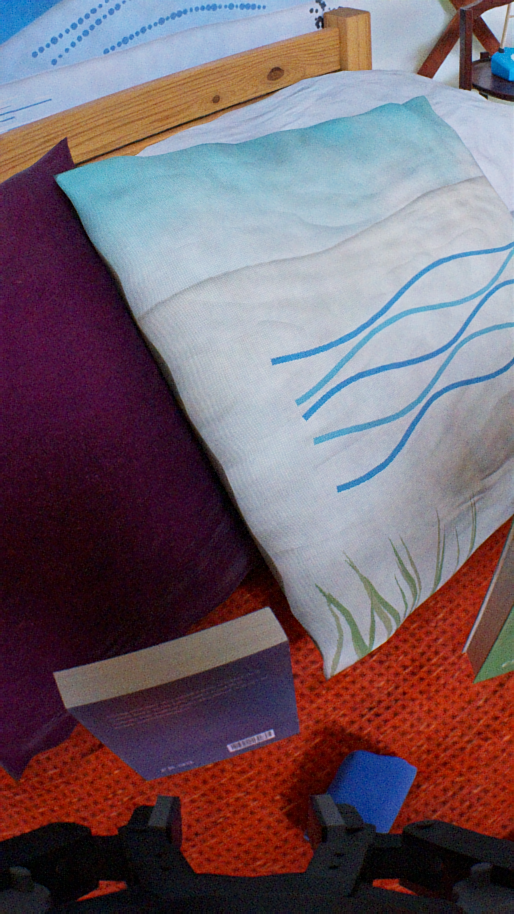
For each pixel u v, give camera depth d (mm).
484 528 496
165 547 460
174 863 92
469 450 509
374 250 553
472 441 515
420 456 478
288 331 483
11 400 441
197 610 484
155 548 455
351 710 436
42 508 420
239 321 472
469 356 550
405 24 1521
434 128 705
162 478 472
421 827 115
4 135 936
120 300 516
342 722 427
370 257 547
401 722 420
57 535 418
